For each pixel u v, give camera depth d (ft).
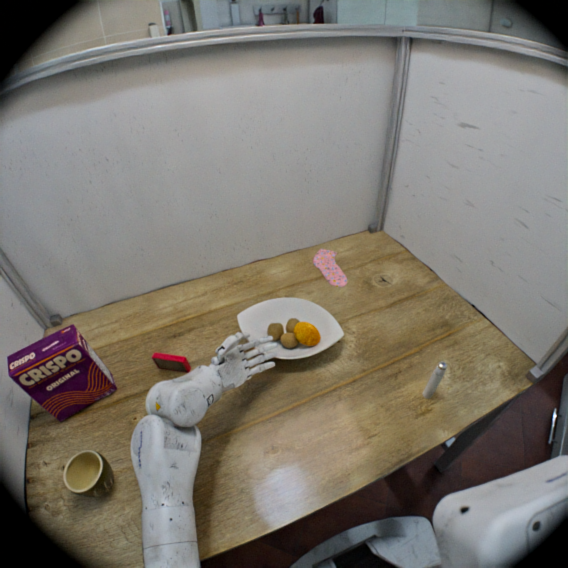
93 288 3.141
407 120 3.179
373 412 2.346
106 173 2.544
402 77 2.963
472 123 2.485
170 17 10.017
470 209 2.807
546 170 2.049
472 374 2.541
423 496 4.038
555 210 2.081
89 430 2.265
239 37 2.217
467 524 0.484
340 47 2.650
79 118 2.204
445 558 0.540
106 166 2.510
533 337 2.541
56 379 2.114
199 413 1.725
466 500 0.559
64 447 2.153
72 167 2.387
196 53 2.258
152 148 2.574
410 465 4.370
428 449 2.113
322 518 3.912
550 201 2.097
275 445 2.188
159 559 1.190
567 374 5.114
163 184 2.804
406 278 3.474
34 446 2.138
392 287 3.373
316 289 3.390
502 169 2.373
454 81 2.503
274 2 8.475
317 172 3.372
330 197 3.657
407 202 3.614
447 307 3.124
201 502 1.907
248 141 2.879
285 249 3.876
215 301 3.304
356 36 2.632
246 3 8.213
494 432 4.628
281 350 2.724
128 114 2.336
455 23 11.061
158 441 1.517
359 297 3.276
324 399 2.442
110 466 1.922
